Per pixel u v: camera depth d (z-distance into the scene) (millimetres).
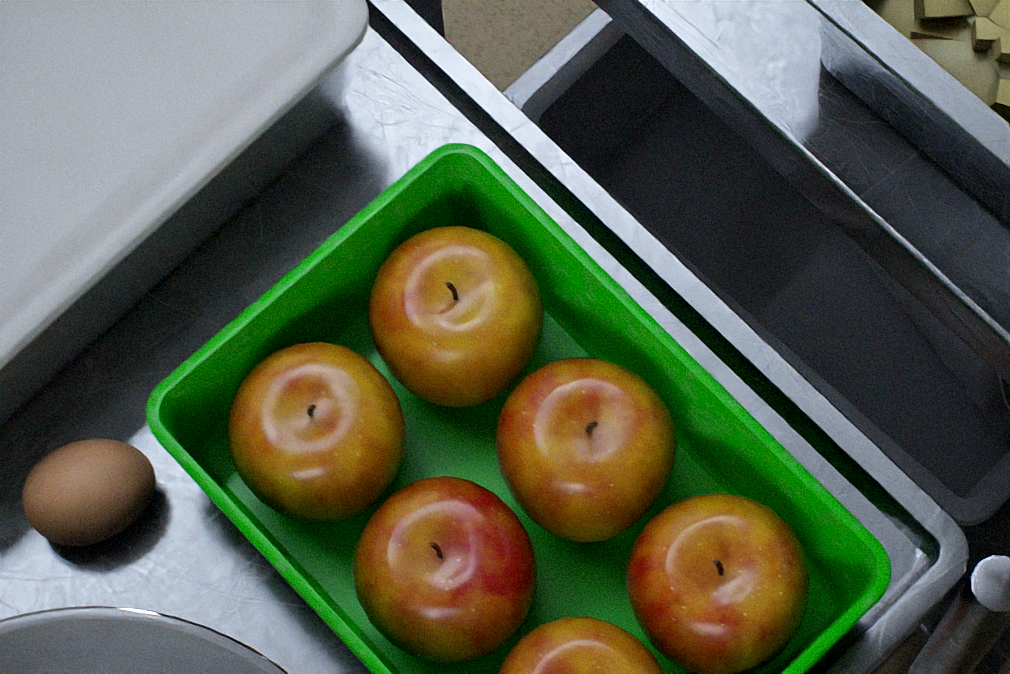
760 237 1791
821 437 1094
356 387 1036
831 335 1767
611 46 1691
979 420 1746
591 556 1079
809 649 997
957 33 1089
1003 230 1116
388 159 1142
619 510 1031
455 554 1015
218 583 1080
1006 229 1116
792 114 1136
